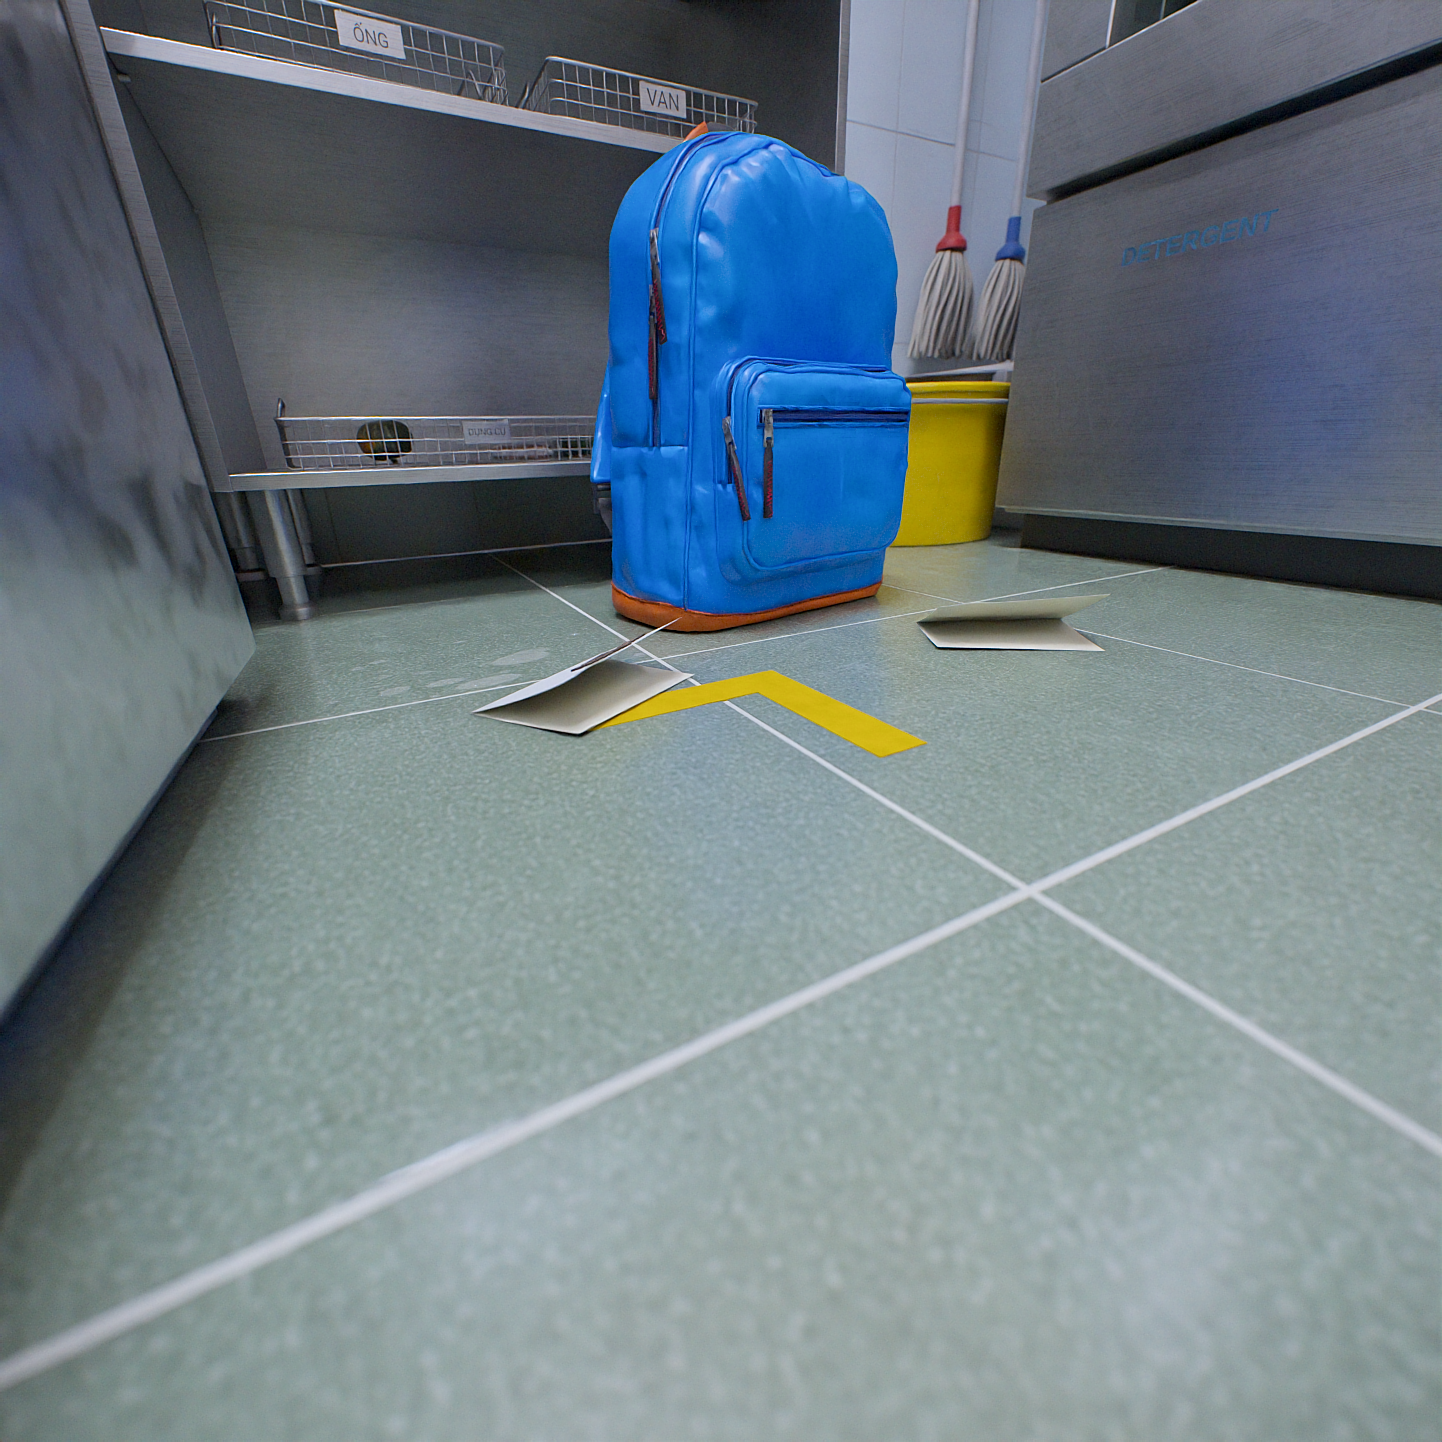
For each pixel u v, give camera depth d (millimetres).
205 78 603
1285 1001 224
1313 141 705
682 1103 195
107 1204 173
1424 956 242
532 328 1190
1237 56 729
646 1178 176
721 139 573
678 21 1098
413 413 1146
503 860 314
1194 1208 165
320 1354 143
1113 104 844
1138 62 811
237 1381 139
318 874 308
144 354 403
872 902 278
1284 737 417
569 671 525
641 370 620
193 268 775
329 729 472
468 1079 205
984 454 1174
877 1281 153
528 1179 176
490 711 493
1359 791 353
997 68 1493
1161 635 635
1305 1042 209
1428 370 666
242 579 1058
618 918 273
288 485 706
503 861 313
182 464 433
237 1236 165
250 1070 210
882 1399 134
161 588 355
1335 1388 134
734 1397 135
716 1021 223
